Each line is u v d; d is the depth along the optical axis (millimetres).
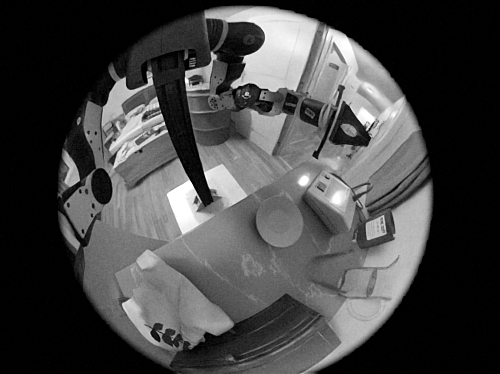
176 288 112
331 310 112
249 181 1290
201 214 572
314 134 1976
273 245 177
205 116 1060
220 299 135
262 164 1442
